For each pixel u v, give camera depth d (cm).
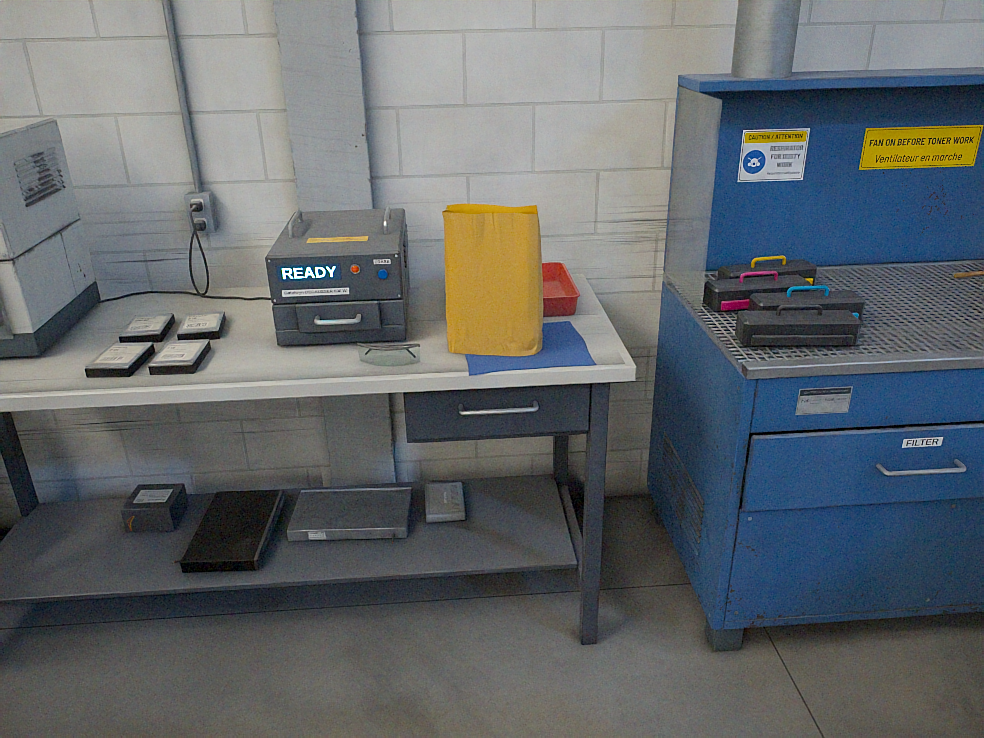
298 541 239.0
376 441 269.6
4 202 179.5
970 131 234.0
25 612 241.7
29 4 211.0
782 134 230.1
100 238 238.5
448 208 183.5
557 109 232.9
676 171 232.3
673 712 203.8
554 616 236.3
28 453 266.9
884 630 228.8
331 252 187.6
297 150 227.3
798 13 204.7
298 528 237.7
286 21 213.0
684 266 245.1
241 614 239.3
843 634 227.7
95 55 217.4
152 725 202.8
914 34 231.7
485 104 230.7
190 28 216.4
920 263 249.8
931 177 239.1
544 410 192.1
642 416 279.4
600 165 240.8
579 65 228.2
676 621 233.6
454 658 221.8
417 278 251.5
